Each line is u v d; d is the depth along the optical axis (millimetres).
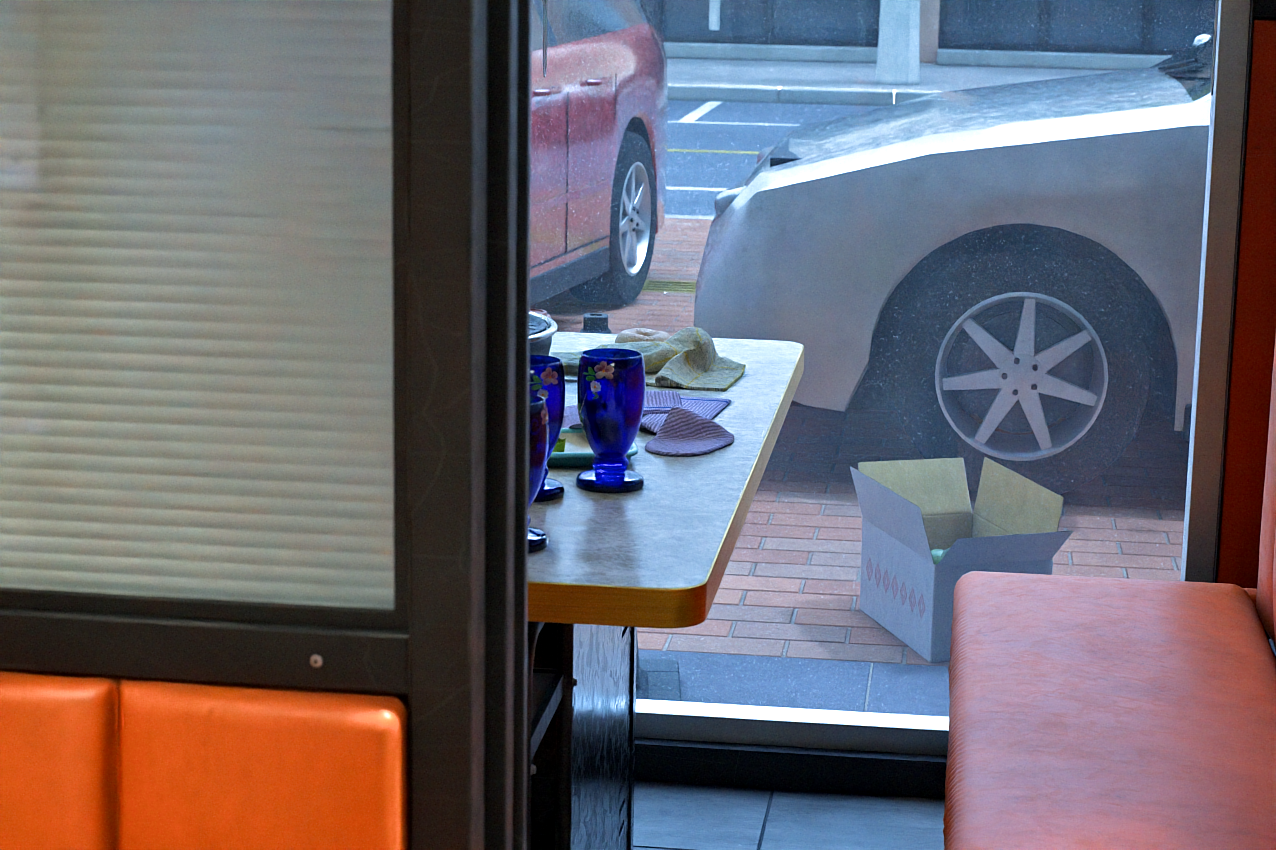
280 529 1510
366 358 1479
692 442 2900
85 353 1504
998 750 2731
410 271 1441
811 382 5916
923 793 3858
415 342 1449
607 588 2284
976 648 3133
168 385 1500
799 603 4966
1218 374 3693
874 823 3746
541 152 7598
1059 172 5685
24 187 1487
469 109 1417
